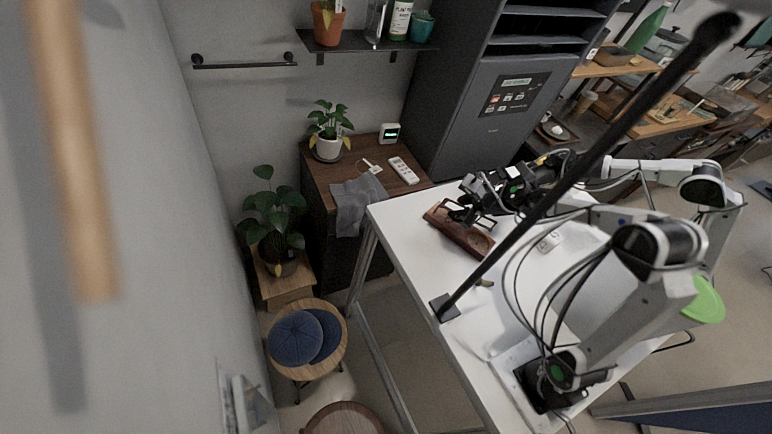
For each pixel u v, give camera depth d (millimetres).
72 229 90
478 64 875
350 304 1424
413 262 802
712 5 1612
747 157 3105
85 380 144
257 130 1085
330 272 1371
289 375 996
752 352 1854
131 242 234
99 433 144
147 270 252
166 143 438
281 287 1387
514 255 508
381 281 1763
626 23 1441
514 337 712
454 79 952
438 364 1516
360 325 1363
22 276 121
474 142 1172
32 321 121
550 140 1395
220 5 765
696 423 1307
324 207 1023
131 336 198
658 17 1279
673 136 1822
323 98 1093
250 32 838
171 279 310
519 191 618
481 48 832
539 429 583
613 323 455
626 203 2621
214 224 755
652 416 1272
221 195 1177
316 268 1502
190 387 288
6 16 151
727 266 2312
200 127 991
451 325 706
